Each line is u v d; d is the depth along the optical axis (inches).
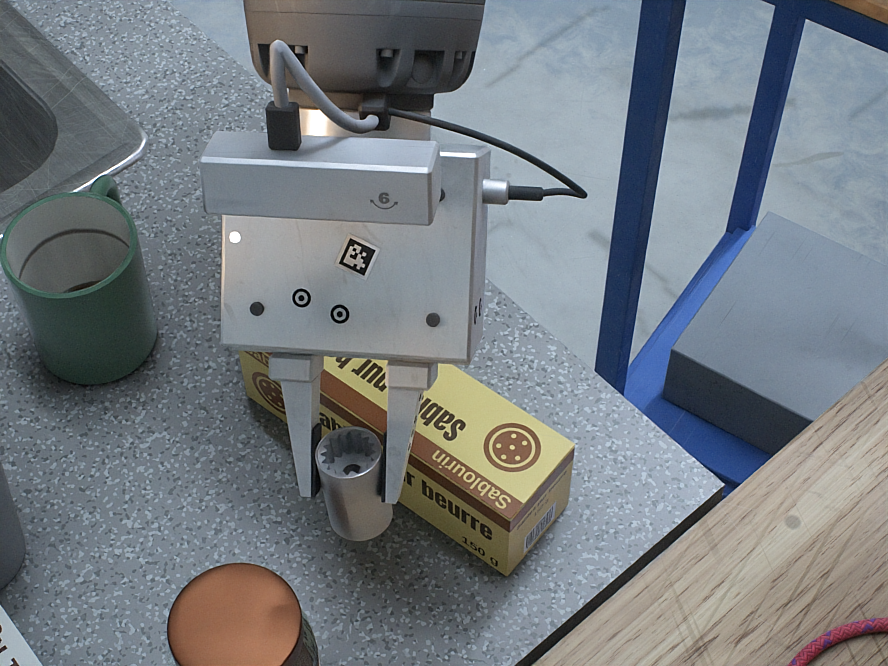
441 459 33.56
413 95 25.90
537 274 84.66
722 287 71.60
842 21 47.74
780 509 35.72
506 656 33.70
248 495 36.11
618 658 33.64
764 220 73.89
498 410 34.27
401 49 24.83
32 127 45.07
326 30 24.68
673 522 35.56
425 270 26.10
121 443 36.98
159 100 43.53
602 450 36.70
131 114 43.23
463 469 33.41
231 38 95.63
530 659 34.13
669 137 90.39
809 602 34.35
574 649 33.78
